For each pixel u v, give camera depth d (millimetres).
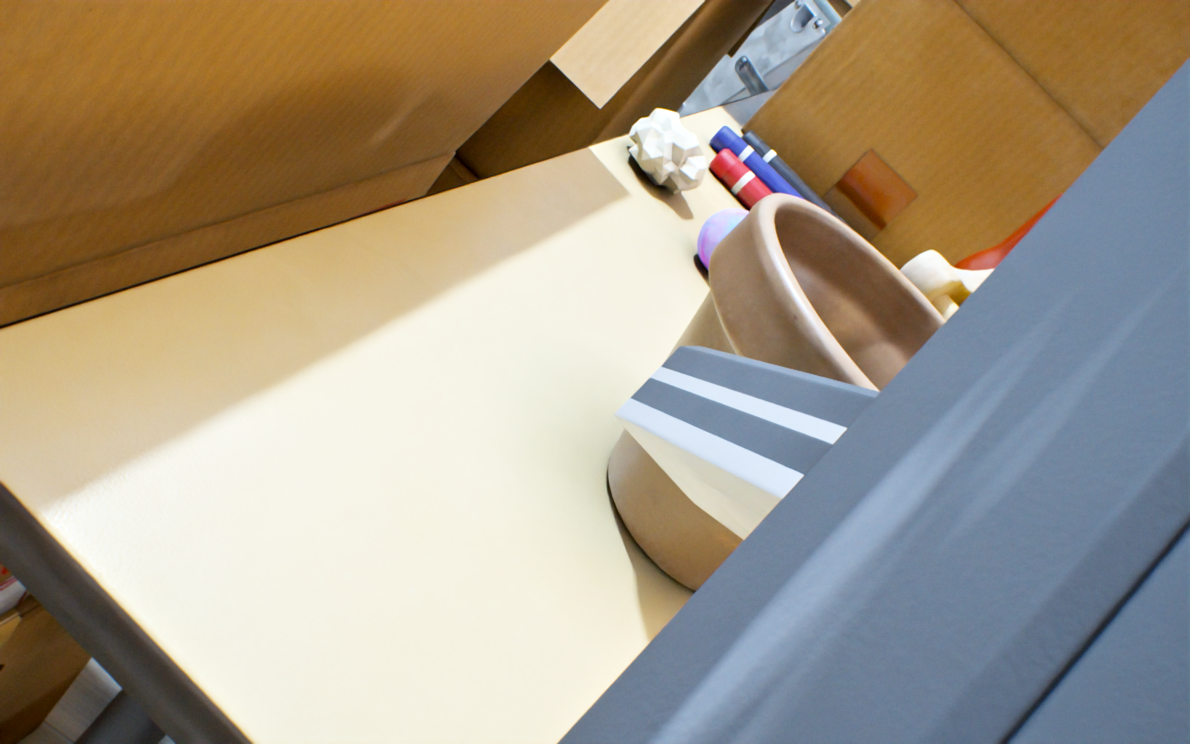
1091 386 60
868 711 54
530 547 278
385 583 236
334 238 314
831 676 57
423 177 540
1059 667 51
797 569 65
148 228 335
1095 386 60
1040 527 56
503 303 356
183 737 195
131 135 266
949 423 66
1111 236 69
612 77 702
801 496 70
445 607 243
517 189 425
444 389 300
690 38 770
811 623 61
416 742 213
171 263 375
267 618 209
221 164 328
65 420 208
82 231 299
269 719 194
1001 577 55
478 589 255
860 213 735
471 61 421
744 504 109
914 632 56
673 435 116
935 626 55
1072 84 659
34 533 190
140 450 215
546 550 282
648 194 527
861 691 55
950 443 65
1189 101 74
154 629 191
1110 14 633
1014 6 653
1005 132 685
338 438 257
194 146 300
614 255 446
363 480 253
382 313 305
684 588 314
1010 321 69
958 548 58
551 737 238
